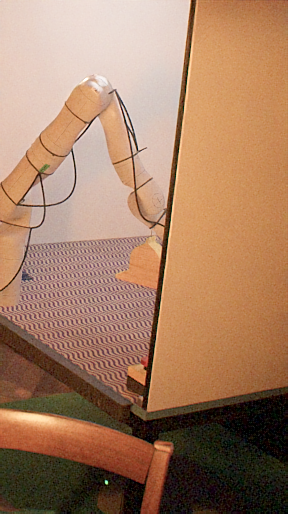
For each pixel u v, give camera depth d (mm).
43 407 3980
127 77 3992
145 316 3319
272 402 2911
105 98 3017
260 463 3685
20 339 3086
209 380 2743
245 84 2610
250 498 3441
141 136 4074
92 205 4026
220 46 2551
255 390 2831
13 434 2309
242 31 2575
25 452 3625
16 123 3803
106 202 4054
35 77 3804
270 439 4433
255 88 2628
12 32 3726
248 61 2601
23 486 3400
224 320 2726
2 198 3222
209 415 2803
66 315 3266
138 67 4007
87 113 3020
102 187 4032
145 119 4068
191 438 3835
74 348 3020
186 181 2579
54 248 3909
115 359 2970
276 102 2670
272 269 2773
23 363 4987
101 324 3220
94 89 2994
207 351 2719
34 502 3310
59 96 3867
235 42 2571
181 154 2556
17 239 3262
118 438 2250
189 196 2592
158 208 3068
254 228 2715
